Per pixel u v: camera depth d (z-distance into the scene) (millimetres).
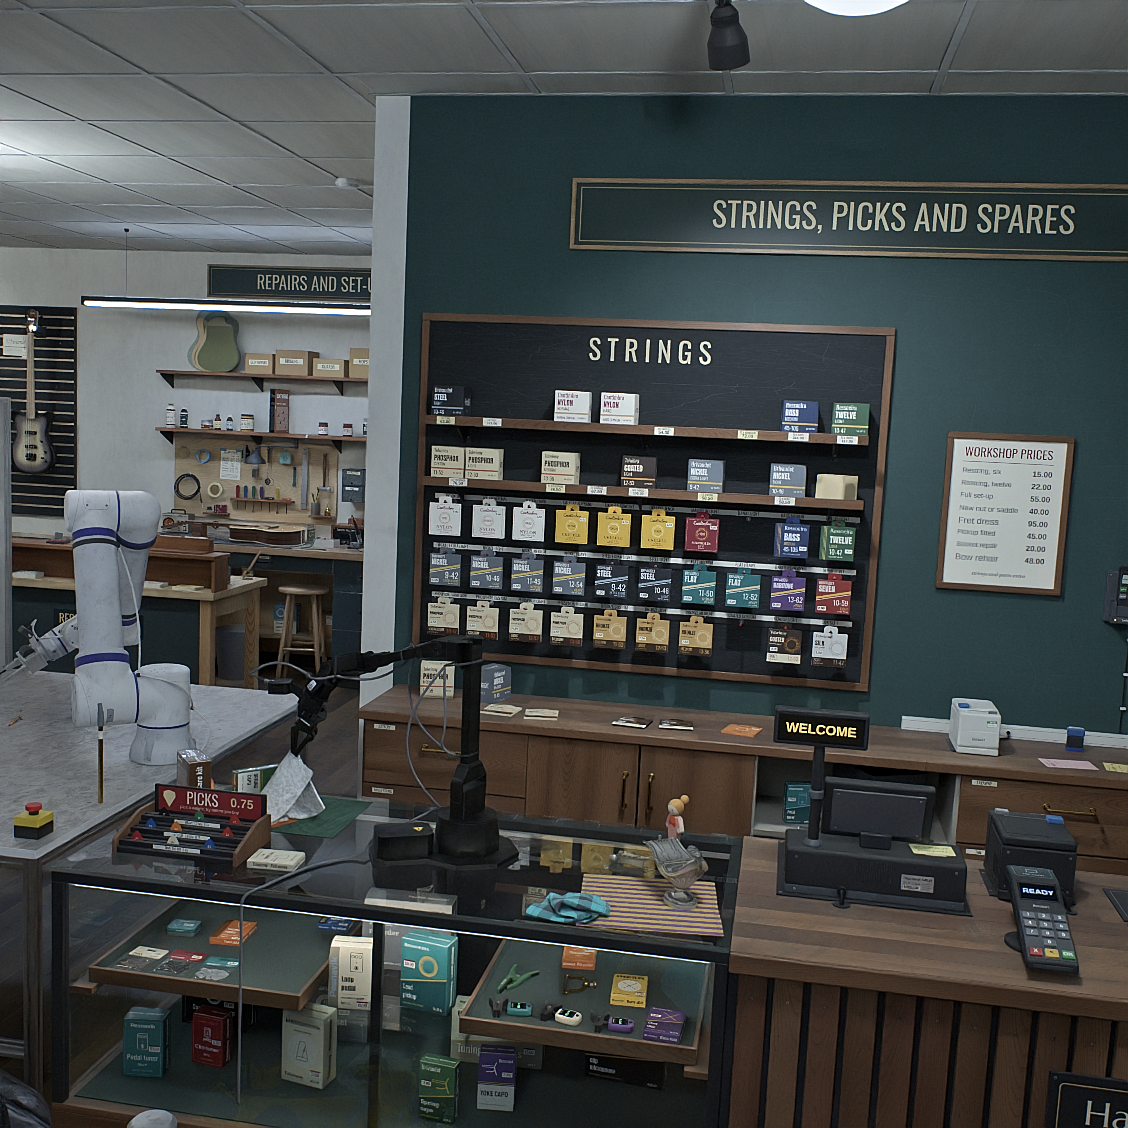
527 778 3855
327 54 3670
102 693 3681
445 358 4144
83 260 8781
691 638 3986
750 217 3922
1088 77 3543
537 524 4024
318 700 2651
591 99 3986
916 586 3965
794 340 3931
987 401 3865
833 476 3842
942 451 3906
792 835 2456
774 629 3930
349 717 7422
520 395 4111
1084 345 3796
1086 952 2189
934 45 3320
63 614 6528
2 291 8921
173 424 8638
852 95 3831
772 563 4020
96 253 8757
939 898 2345
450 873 2793
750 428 3986
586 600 4146
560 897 2284
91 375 8865
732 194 3924
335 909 2264
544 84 3888
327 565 8058
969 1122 2087
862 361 3900
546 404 4099
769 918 2274
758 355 3956
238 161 5354
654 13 3171
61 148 5252
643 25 3270
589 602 4140
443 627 4143
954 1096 2087
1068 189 3743
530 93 3997
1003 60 3421
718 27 2747
